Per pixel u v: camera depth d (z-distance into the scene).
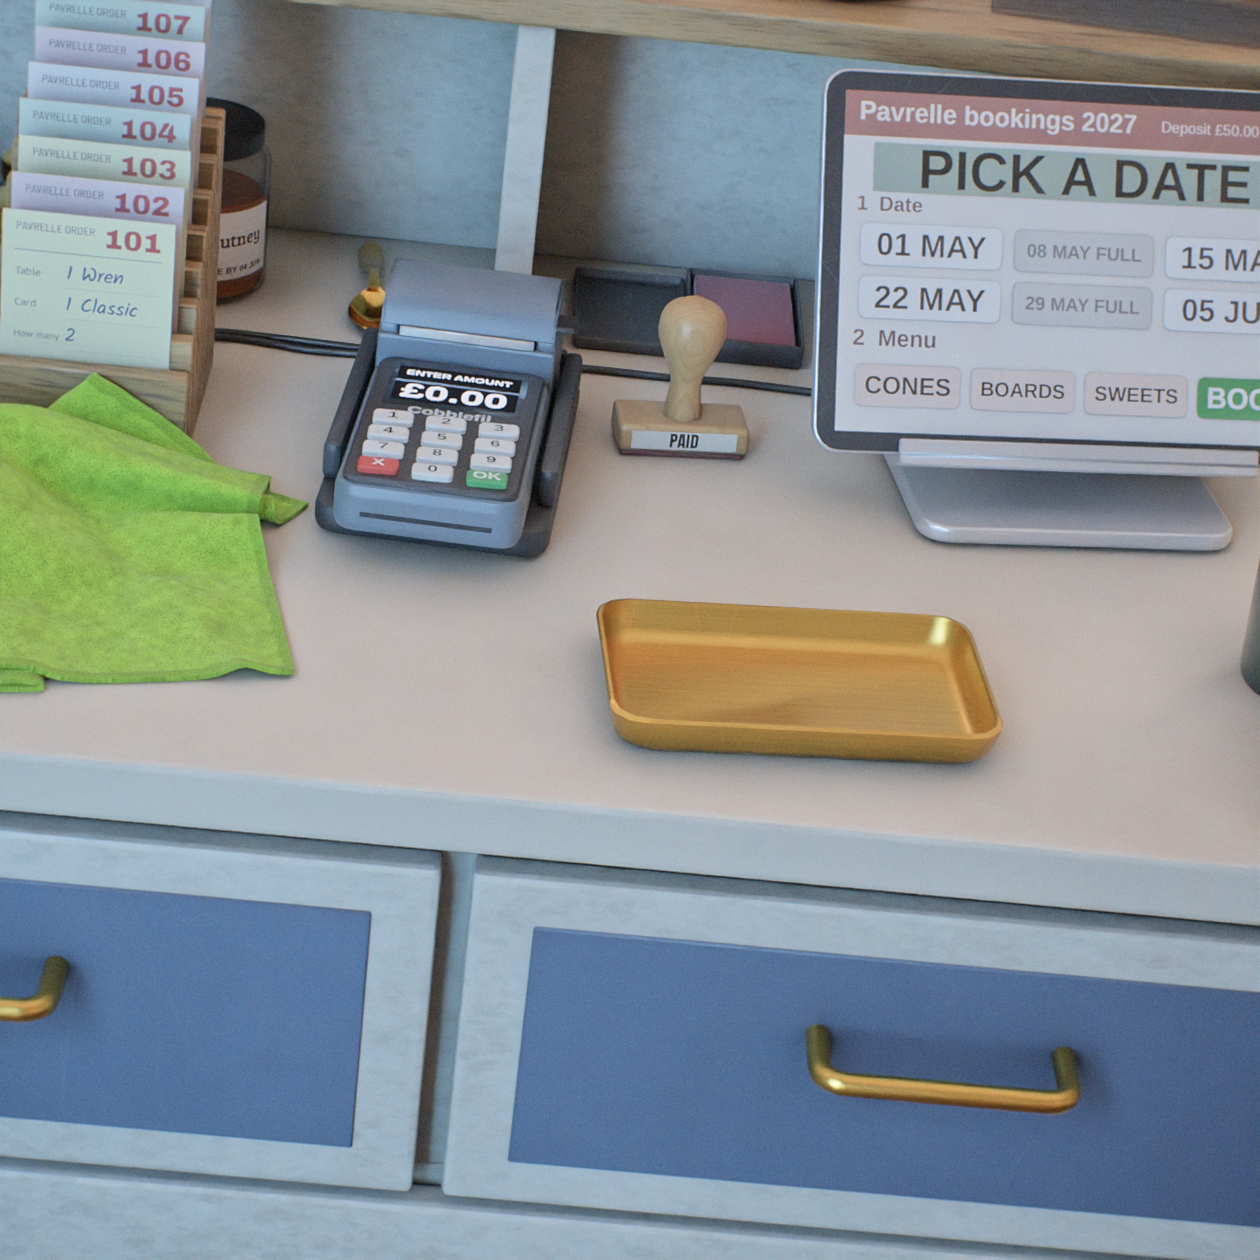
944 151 1.497
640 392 1.604
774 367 1.645
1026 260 1.504
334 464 1.449
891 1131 1.347
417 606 1.395
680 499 1.508
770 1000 1.316
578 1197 1.367
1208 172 1.518
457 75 1.691
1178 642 1.438
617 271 1.713
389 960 1.310
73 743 1.273
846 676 1.375
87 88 1.464
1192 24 1.583
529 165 1.575
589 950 1.305
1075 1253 1.388
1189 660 1.424
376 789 1.270
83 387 1.450
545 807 1.273
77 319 1.457
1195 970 1.309
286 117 1.703
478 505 1.401
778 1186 1.363
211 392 1.554
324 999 1.318
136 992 1.317
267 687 1.325
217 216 1.530
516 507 1.404
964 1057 1.329
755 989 1.313
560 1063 1.332
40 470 1.422
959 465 1.496
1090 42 1.544
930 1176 1.358
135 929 1.302
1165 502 1.535
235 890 1.294
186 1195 1.369
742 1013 1.319
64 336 1.461
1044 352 1.508
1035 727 1.360
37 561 1.362
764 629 1.391
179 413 1.465
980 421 1.504
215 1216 1.374
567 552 1.452
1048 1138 1.348
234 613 1.367
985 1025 1.321
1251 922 1.296
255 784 1.269
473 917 1.300
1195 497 1.543
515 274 1.534
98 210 1.448
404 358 1.513
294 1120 1.347
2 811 1.294
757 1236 1.378
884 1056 1.329
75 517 1.402
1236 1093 1.336
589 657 1.373
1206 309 1.519
